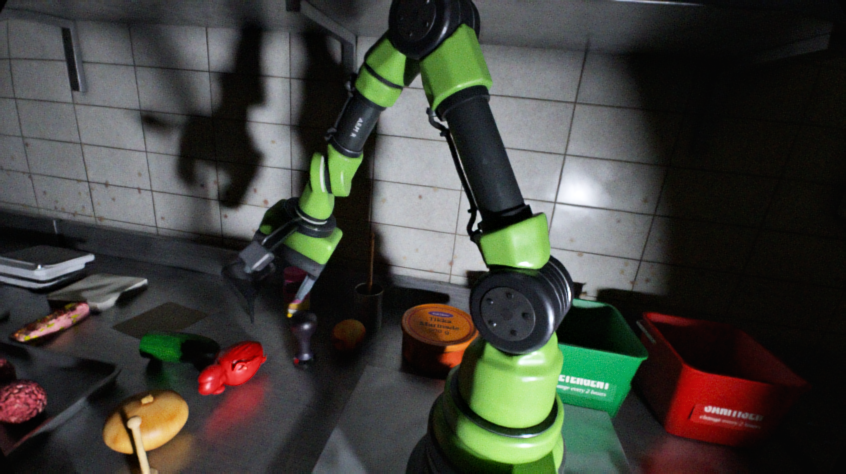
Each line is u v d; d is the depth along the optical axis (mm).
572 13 454
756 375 577
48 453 428
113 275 827
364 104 362
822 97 611
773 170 657
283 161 823
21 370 545
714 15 409
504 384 296
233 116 813
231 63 778
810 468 519
